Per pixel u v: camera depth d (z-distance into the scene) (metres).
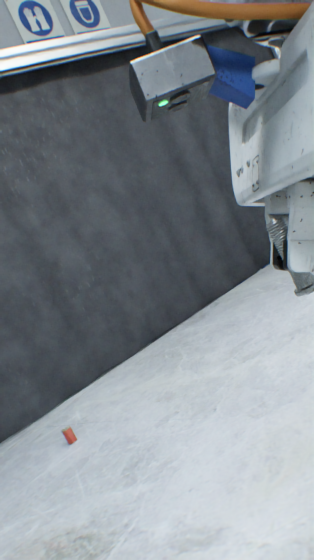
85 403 0.989
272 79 0.279
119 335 1.157
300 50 0.233
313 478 0.462
